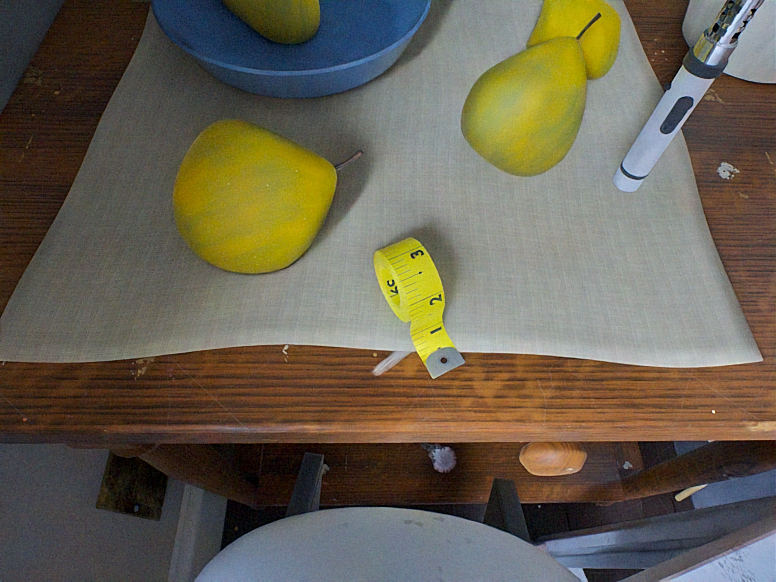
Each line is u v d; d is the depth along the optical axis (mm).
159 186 297
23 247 273
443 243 285
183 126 323
